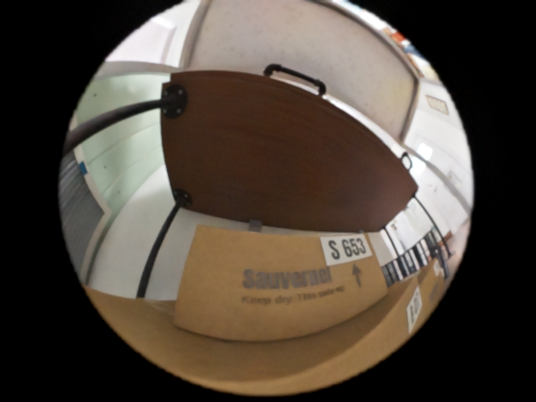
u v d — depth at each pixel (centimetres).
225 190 31.9
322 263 8.5
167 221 25.2
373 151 23.3
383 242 50.7
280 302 5.9
